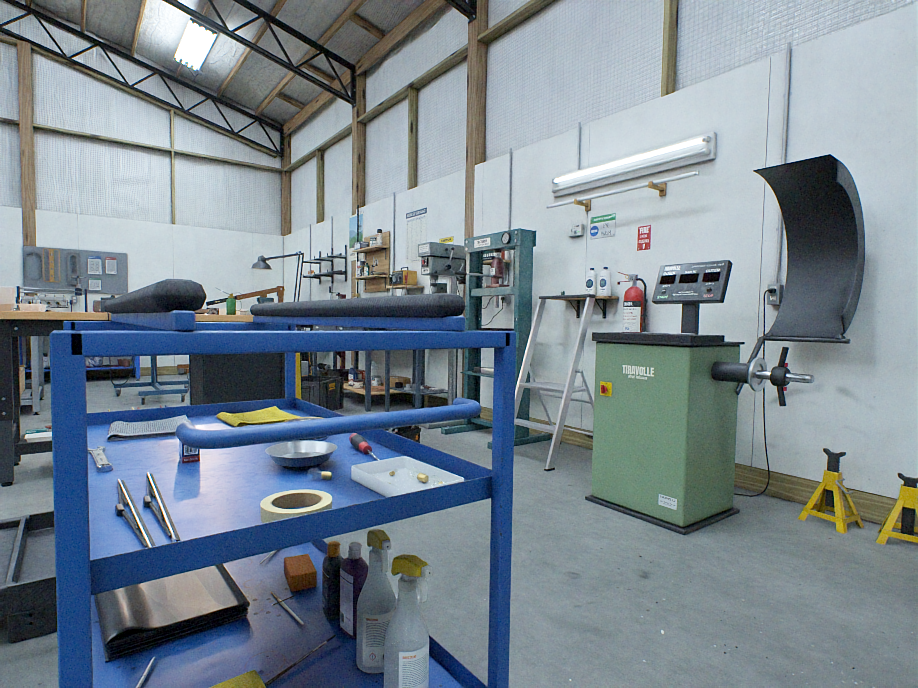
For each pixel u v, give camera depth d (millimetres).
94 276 7685
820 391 2669
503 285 4110
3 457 2832
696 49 3289
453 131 5360
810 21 2777
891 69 2414
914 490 2239
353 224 7002
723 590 1849
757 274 2902
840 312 2493
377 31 6200
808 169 2388
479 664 1430
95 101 7691
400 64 6153
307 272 8397
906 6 2465
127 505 867
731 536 2321
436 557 2072
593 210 3800
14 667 1389
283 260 9310
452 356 4753
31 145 7206
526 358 3738
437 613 1676
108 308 1356
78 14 7272
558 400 4110
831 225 2548
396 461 1095
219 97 8504
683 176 3111
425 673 984
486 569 1978
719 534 2341
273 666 1108
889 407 2444
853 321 2550
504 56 4721
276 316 1562
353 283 7044
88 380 7504
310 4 6047
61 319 2908
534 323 3768
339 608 1284
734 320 3008
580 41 4025
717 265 2638
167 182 8304
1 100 7090
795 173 2441
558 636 1563
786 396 2796
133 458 1159
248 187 9015
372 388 5754
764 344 2745
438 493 874
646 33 3565
